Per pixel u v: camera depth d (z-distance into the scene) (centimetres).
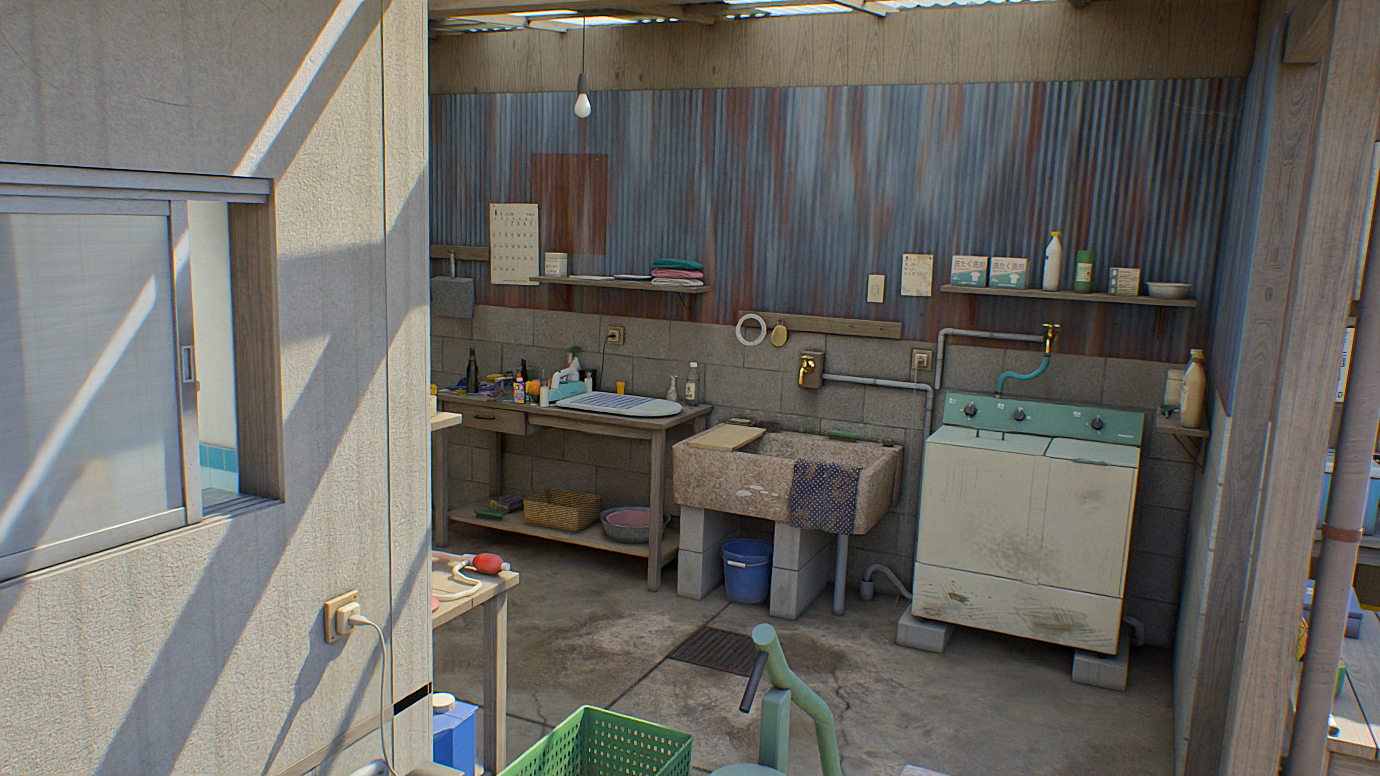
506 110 523.9
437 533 515.8
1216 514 295.0
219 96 167.9
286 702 196.5
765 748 114.4
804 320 468.8
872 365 460.2
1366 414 186.8
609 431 464.3
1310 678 197.5
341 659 209.2
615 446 524.9
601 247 511.5
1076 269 407.3
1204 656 302.0
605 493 531.7
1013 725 353.3
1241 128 381.0
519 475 553.8
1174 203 398.8
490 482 553.4
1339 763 206.3
